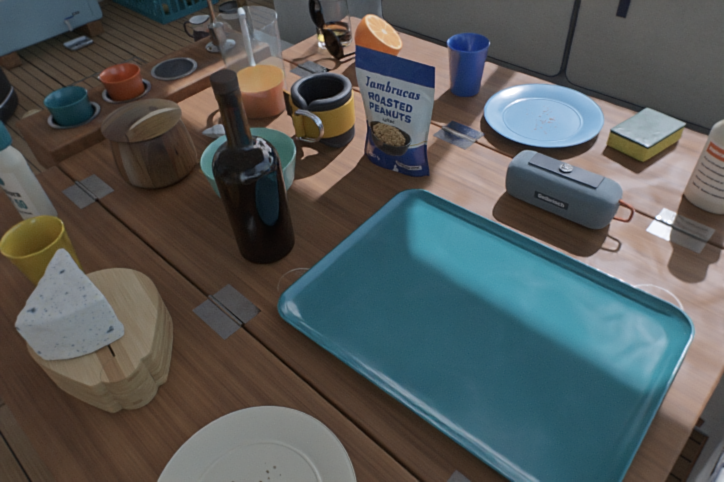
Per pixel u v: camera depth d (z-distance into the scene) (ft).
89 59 9.580
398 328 2.181
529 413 1.895
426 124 2.652
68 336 1.866
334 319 2.231
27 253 2.375
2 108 8.035
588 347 2.067
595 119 3.063
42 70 9.387
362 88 2.732
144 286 2.177
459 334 2.143
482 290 2.292
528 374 2.002
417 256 2.451
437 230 2.561
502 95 3.293
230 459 1.835
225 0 11.121
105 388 1.906
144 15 10.772
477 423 1.881
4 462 4.442
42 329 1.820
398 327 2.184
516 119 3.156
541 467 1.763
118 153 2.770
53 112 3.237
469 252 2.450
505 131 3.044
